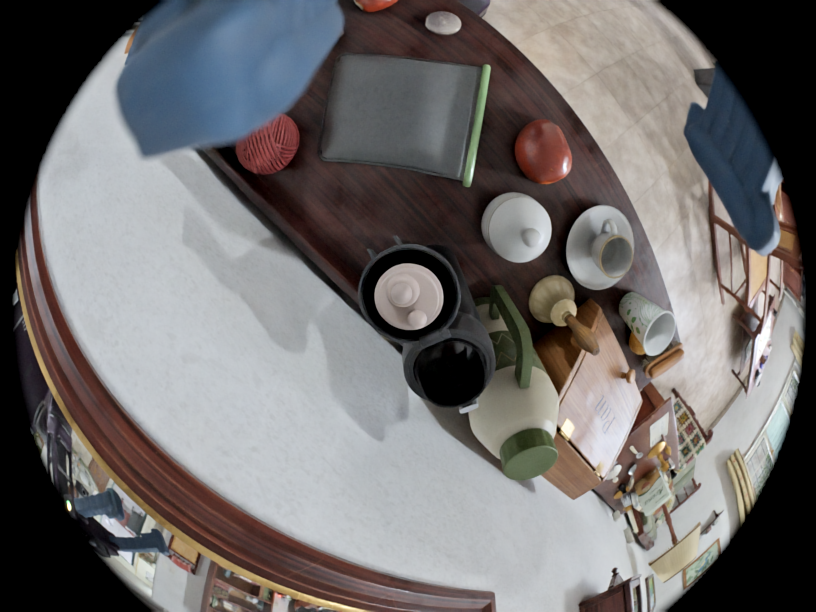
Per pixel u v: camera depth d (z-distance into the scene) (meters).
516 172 0.413
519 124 0.382
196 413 0.176
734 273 1.294
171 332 0.196
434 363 0.270
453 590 0.188
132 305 0.171
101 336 0.131
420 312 0.209
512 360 0.339
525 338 0.290
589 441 0.441
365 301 0.227
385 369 0.433
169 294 0.213
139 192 0.225
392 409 0.381
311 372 0.311
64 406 0.066
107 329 0.139
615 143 1.090
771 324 0.983
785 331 1.087
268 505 0.173
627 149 1.093
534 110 0.370
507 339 0.378
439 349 0.256
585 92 0.998
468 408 0.255
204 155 0.381
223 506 0.125
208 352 0.219
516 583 0.280
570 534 0.523
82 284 0.126
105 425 0.090
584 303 0.485
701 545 0.859
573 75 0.967
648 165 1.110
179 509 0.102
